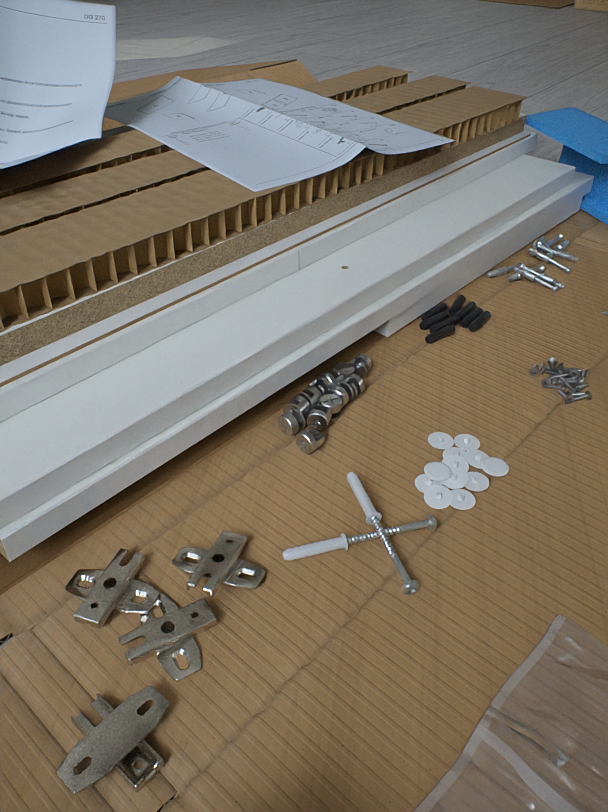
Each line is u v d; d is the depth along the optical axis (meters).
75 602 0.342
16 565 0.356
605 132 0.690
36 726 0.292
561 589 0.352
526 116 0.735
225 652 0.321
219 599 0.345
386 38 1.617
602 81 1.296
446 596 0.348
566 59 1.455
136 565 0.351
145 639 0.326
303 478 0.415
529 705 0.303
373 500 0.402
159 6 1.963
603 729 0.295
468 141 0.656
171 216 0.437
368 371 0.507
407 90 0.712
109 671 0.313
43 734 0.290
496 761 0.284
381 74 0.769
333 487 0.410
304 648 0.324
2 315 0.373
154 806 0.267
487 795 0.273
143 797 0.270
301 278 0.502
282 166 0.516
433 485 0.406
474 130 0.649
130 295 0.418
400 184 0.596
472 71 1.347
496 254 0.633
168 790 0.273
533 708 0.302
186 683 0.308
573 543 0.377
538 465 0.427
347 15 1.886
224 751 0.285
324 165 0.513
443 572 0.360
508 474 0.421
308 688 0.307
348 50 1.495
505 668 0.317
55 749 0.285
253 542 0.375
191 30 1.661
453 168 0.639
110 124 0.865
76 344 0.388
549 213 0.687
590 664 0.319
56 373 0.379
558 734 0.293
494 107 0.663
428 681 0.312
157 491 0.405
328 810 0.268
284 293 0.484
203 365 0.410
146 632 0.321
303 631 0.331
